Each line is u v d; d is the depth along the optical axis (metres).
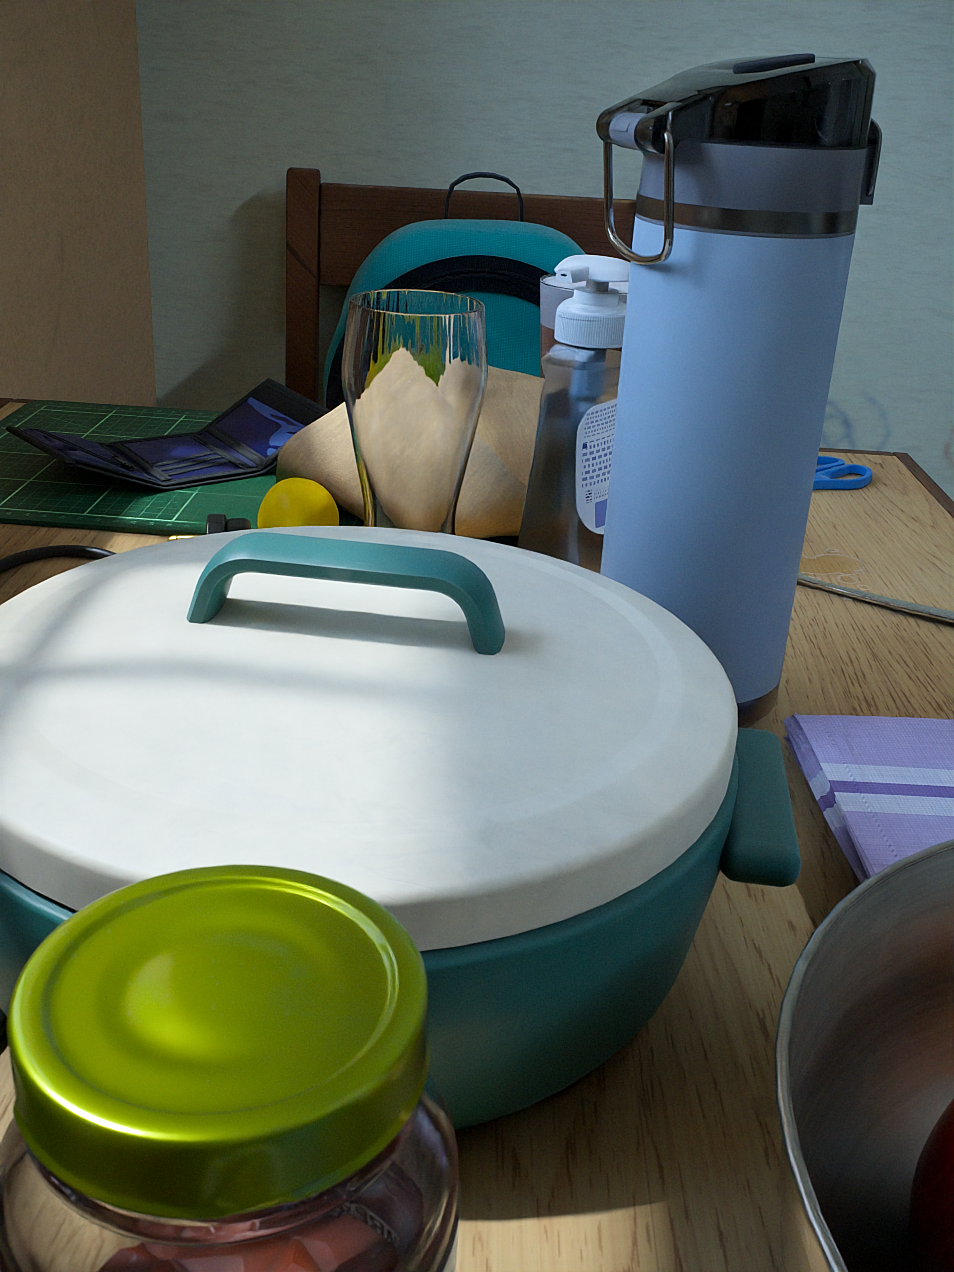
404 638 0.365
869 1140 0.302
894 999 0.312
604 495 0.600
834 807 0.454
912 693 0.571
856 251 1.325
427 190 1.275
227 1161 0.167
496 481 0.656
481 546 0.457
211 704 0.326
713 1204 0.312
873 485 0.850
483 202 1.280
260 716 0.322
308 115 1.284
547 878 0.287
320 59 1.261
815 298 0.446
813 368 0.459
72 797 0.297
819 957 0.272
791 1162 0.217
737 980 0.388
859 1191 0.293
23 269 0.994
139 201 1.300
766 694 0.519
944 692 0.574
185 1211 0.170
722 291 0.440
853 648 0.612
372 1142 0.181
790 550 0.492
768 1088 0.348
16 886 0.298
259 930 0.207
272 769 0.305
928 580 0.698
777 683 0.526
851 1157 0.296
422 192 1.275
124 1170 0.169
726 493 0.469
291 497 0.651
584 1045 0.323
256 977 0.195
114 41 1.186
